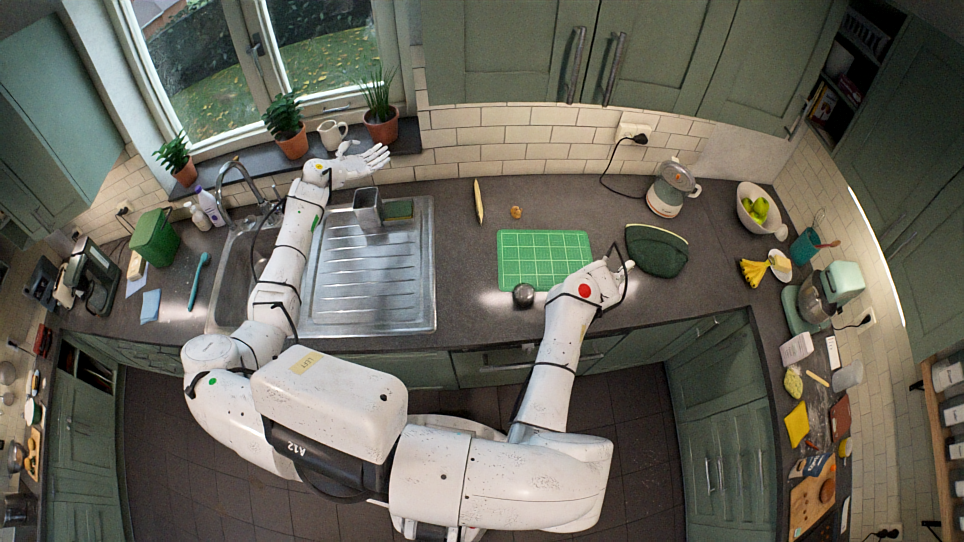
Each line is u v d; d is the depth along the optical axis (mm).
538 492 259
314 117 1122
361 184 1223
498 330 980
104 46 350
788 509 606
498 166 1227
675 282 1067
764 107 617
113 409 1202
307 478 267
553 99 636
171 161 886
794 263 1126
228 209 1192
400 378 1377
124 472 1065
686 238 1159
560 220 1175
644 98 631
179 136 911
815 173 1024
